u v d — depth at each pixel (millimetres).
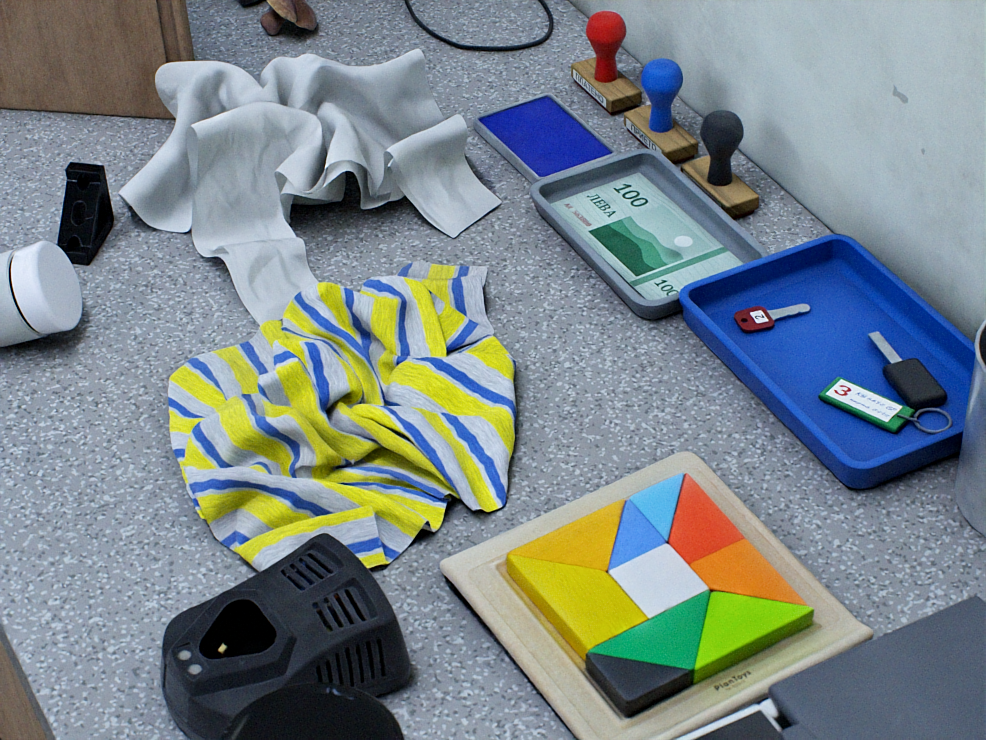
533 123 1524
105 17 1504
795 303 1359
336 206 1463
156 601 1167
